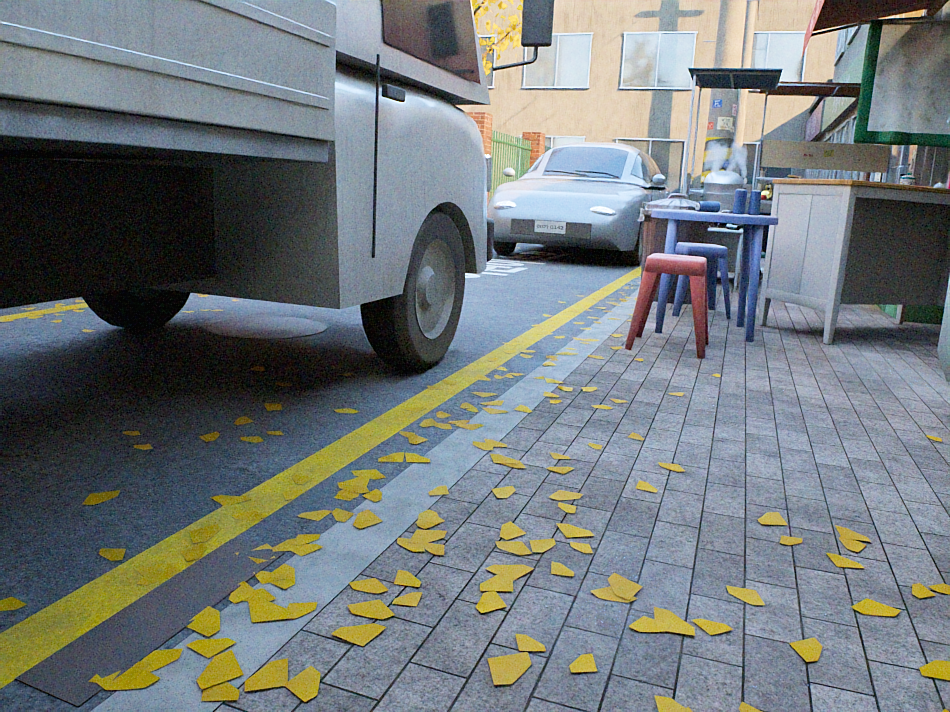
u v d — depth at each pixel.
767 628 1.235
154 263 2.013
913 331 4.536
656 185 9.098
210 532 1.479
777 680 1.095
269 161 1.974
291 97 1.727
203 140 1.501
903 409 2.680
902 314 4.769
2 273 1.577
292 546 1.442
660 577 1.397
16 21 1.050
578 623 1.232
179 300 3.558
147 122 1.350
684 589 1.356
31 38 1.072
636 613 1.270
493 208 7.789
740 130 18.930
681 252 4.679
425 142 2.575
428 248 2.828
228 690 1.014
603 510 1.691
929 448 2.237
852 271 4.230
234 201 2.185
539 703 1.028
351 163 2.117
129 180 1.888
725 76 6.394
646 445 2.155
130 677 1.024
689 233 5.061
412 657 1.120
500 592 1.320
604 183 8.303
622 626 1.228
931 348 3.973
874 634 1.223
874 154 7.123
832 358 3.557
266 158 1.742
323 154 1.937
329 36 1.843
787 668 1.126
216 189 2.200
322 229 2.095
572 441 2.161
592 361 3.229
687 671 1.113
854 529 1.638
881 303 4.347
